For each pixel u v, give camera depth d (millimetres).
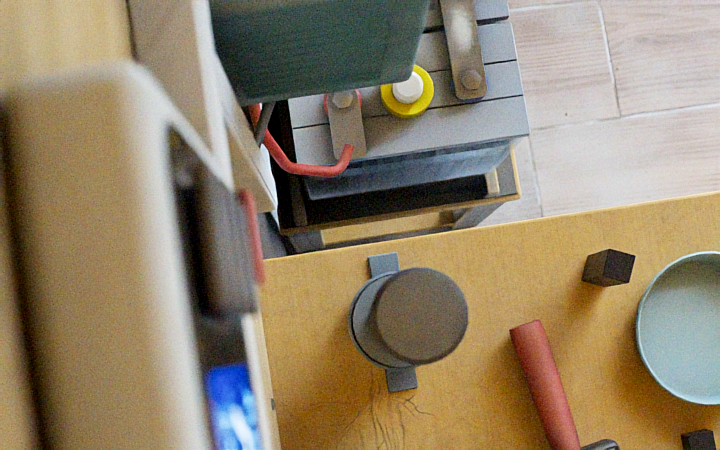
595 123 1805
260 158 667
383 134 996
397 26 535
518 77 1002
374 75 633
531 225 924
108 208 208
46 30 266
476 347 916
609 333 918
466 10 994
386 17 511
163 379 207
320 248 1749
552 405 886
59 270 207
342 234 1706
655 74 1813
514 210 1791
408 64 619
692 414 914
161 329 208
